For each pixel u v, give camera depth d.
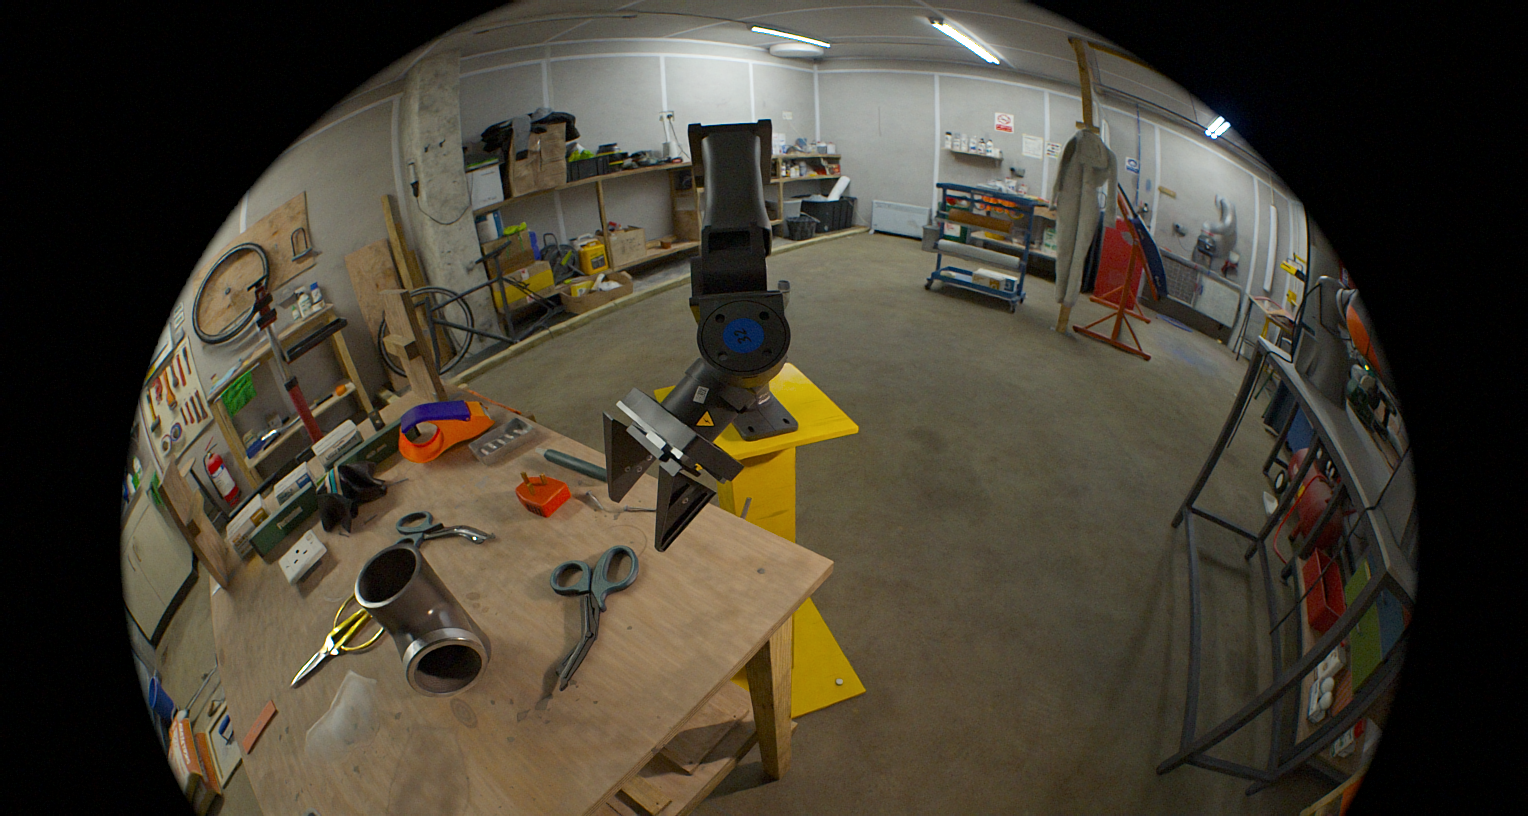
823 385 2.348
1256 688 1.090
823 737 1.179
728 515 0.594
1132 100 1.977
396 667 0.446
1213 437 2.121
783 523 0.878
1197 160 2.118
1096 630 1.341
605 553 0.544
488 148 2.184
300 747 0.356
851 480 1.847
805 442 0.677
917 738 1.161
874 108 3.901
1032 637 1.345
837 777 1.103
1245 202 2.049
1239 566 1.465
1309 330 1.530
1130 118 2.273
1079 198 2.120
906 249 4.530
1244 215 2.199
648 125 3.047
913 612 1.432
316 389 2.275
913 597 1.470
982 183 3.672
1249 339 3.148
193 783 0.593
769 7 1.636
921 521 1.690
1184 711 1.101
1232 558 1.498
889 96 3.673
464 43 1.017
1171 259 3.215
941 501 1.757
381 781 0.350
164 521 1.220
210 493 1.747
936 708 1.216
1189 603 1.373
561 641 0.476
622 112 2.773
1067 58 1.570
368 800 0.332
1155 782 0.969
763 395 0.700
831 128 4.386
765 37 2.591
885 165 4.476
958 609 1.431
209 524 0.543
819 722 1.209
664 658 0.462
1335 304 0.499
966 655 1.321
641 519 0.594
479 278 2.635
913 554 1.588
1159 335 3.241
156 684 0.788
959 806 1.023
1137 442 2.040
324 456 0.680
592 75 2.277
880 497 1.779
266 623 0.475
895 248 4.542
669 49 2.477
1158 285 2.397
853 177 4.811
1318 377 0.716
